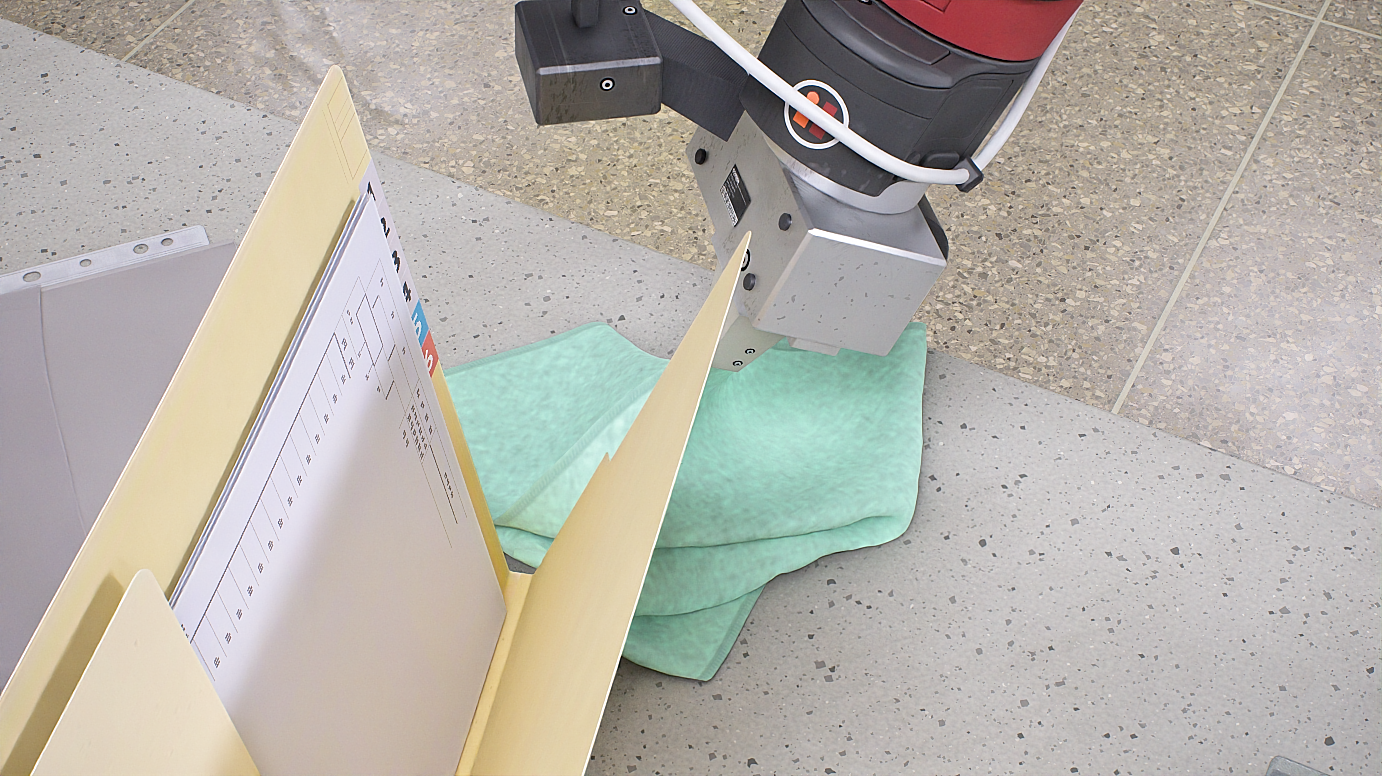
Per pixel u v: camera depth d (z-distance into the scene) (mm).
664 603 795
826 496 823
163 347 908
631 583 564
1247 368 1936
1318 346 1956
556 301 931
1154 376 1929
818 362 901
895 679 790
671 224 2071
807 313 730
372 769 681
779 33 682
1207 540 838
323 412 634
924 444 873
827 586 821
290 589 616
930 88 665
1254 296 2002
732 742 771
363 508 667
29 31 1066
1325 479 1842
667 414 646
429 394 720
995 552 833
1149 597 818
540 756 600
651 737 772
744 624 808
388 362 683
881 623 809
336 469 645
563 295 934
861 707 782
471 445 870
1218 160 2140
